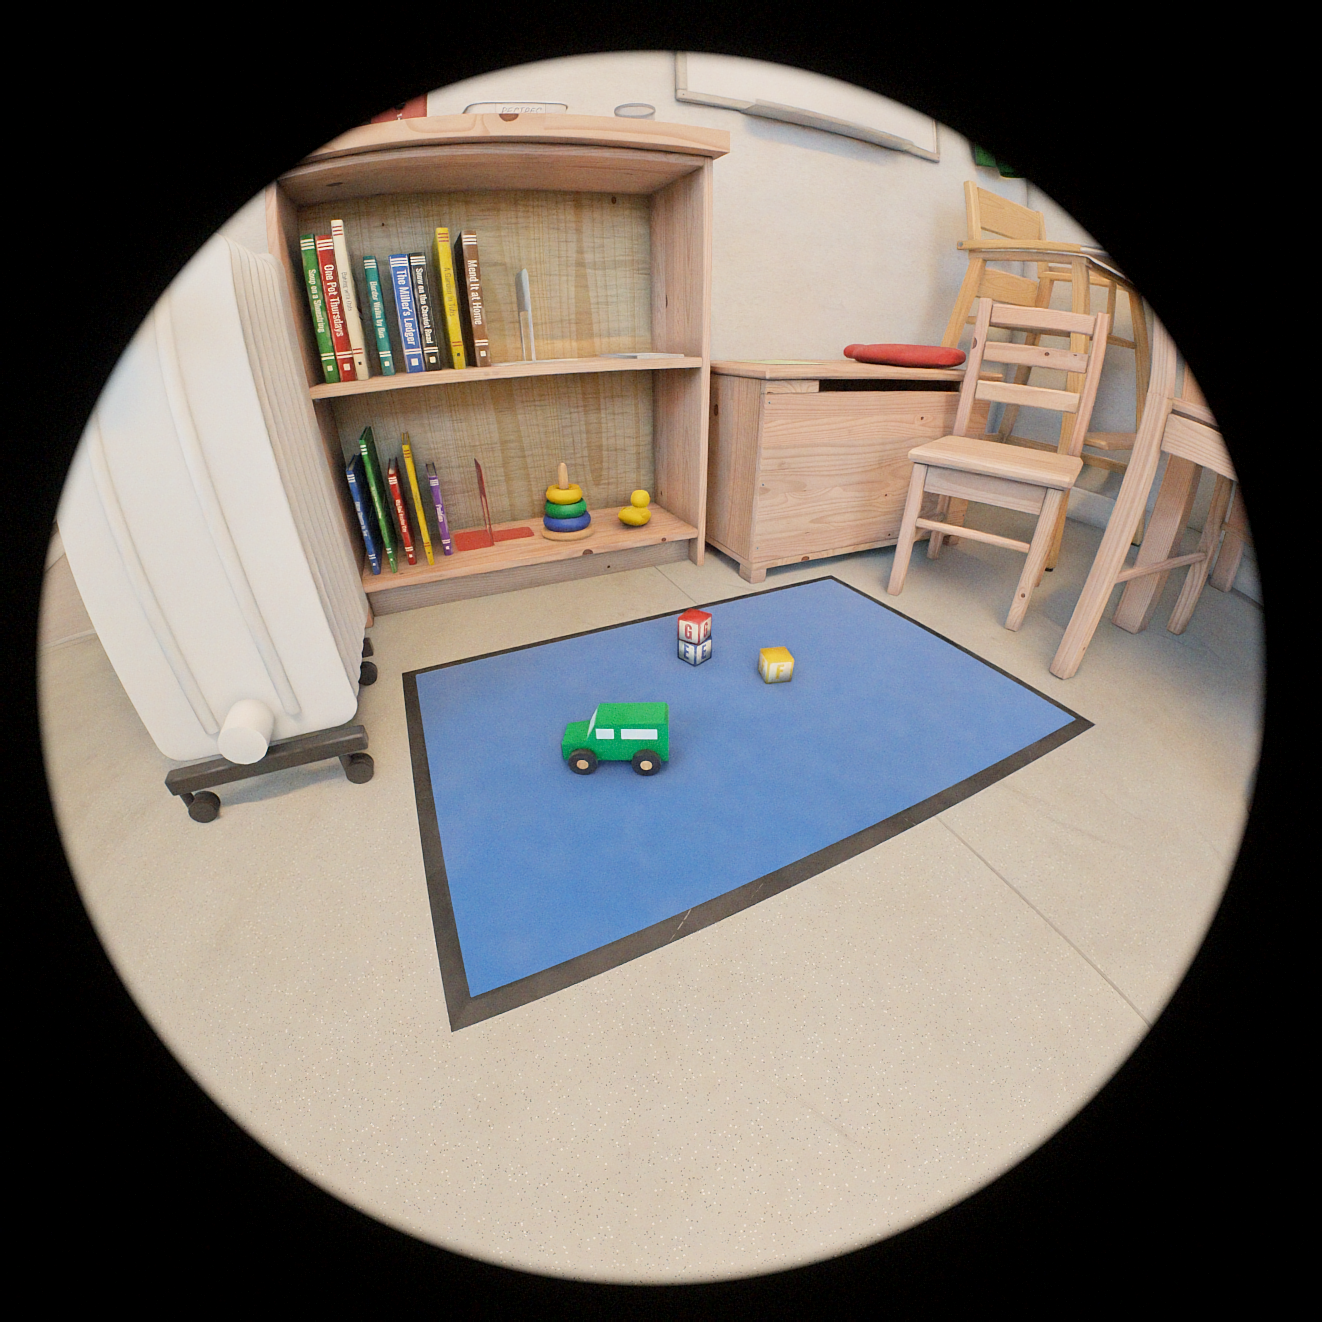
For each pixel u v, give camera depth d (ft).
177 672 1.699
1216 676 2.652
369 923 1.609
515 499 4.084
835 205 3.899
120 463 1.348
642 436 4.223
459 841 1.878
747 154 3.480
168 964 1.420
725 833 1.888
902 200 4.053
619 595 3.638
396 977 1.462
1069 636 2.579
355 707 2.062
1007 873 1.707
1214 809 1.834
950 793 2.020
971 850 1.798
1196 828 1.770
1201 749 2.149
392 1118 1.144
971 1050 1.247
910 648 2.939
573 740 2.117
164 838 1.858
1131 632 3.078
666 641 3.059
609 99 2.986
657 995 1.429
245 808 2.013
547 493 3.673
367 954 1.519
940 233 4.332
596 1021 1.370
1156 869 1.647
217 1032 1.266
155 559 1.524
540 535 3.852
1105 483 4.770
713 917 1.624
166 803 2.017
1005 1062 1.207
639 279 3.622
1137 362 3.822
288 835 1.903
